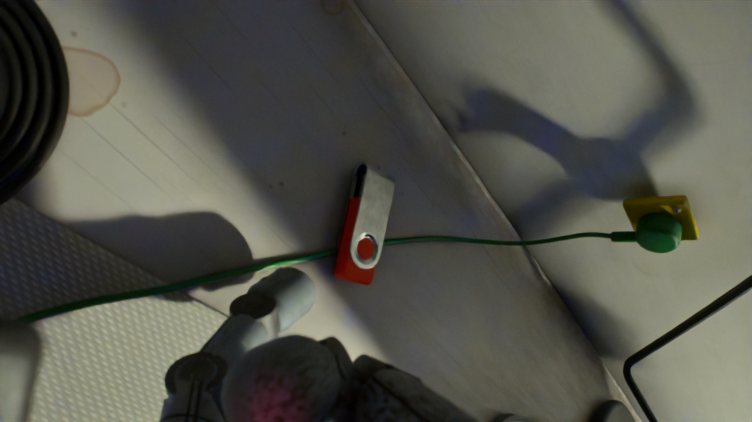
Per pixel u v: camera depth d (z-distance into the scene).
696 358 0.338
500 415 0.300
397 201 0.247
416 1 0.218
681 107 0.193
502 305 0.307
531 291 0.333
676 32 0.170
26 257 0.135
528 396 0.324
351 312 0.222
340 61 0.226
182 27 0.175
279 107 0.202
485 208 0.299
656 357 0.366
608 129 0.221
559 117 0.231
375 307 0.232
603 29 0.184
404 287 0.247
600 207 0.266
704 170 0.211
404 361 0.244
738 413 0.371
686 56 0.175
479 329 0.289
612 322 0.357
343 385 0.107
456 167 0.282
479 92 0.244
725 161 0.201
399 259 0.245
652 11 0.169
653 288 0.299
